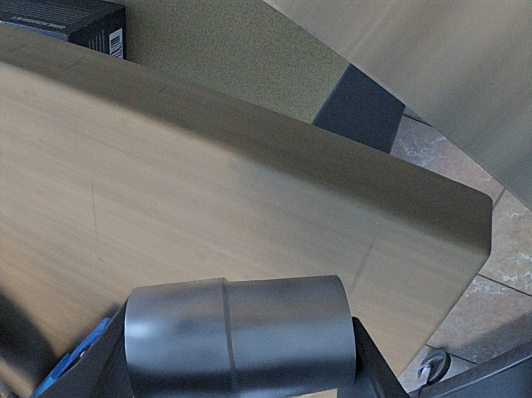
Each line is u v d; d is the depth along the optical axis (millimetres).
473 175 1020
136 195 169
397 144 1051
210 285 102
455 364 1398
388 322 158
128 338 93
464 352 1352
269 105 833
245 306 98
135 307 97
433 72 95
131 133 152
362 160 148
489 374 1081
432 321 151
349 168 144
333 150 149
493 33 85
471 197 144
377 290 152
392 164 149
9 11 766
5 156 188
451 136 102
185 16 789
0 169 195
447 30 89
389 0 90
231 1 743
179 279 188
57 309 252
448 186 146
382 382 94
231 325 95
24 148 179
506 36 85
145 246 184
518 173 100
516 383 1072
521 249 1077
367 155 151
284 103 820
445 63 93
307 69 766
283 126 154
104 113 151
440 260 135
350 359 95
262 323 95
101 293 220
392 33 94
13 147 182
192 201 159
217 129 147
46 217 201
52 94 155
